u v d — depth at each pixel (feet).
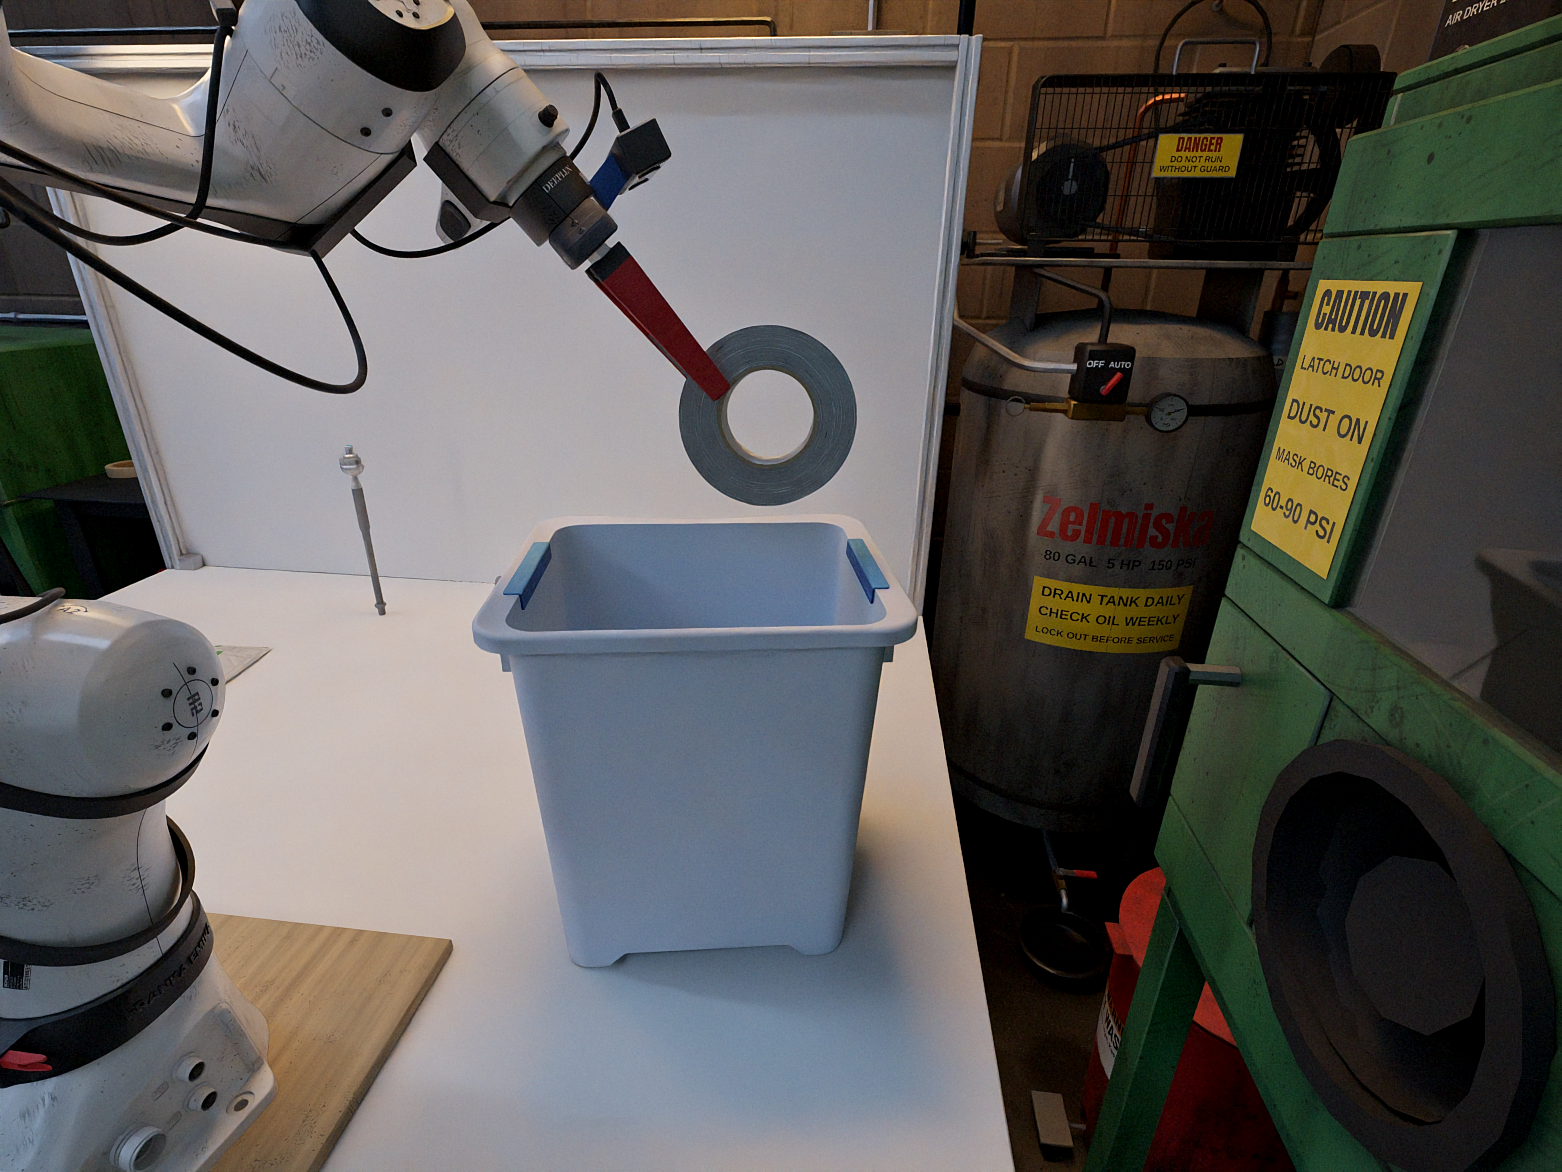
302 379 1.116
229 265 4.238
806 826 2.035
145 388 4.584
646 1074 1.913
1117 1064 2.613
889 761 3.148
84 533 5.992
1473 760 1.146
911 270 3.852
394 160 1.564
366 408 4.472
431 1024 2.029
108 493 5.851
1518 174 1.131
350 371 4.395
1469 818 1.132
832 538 2.513
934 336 3.868
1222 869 1.863
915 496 4.295
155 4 6.361
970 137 3.517
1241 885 1.773
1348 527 1.469
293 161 1.450
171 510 4.857
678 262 3.963
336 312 4.271
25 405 5.915
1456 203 1.248
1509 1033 1.022
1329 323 1.567
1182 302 6.295
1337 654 1.478
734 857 2.061
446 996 2.107
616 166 1.814
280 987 2.076
